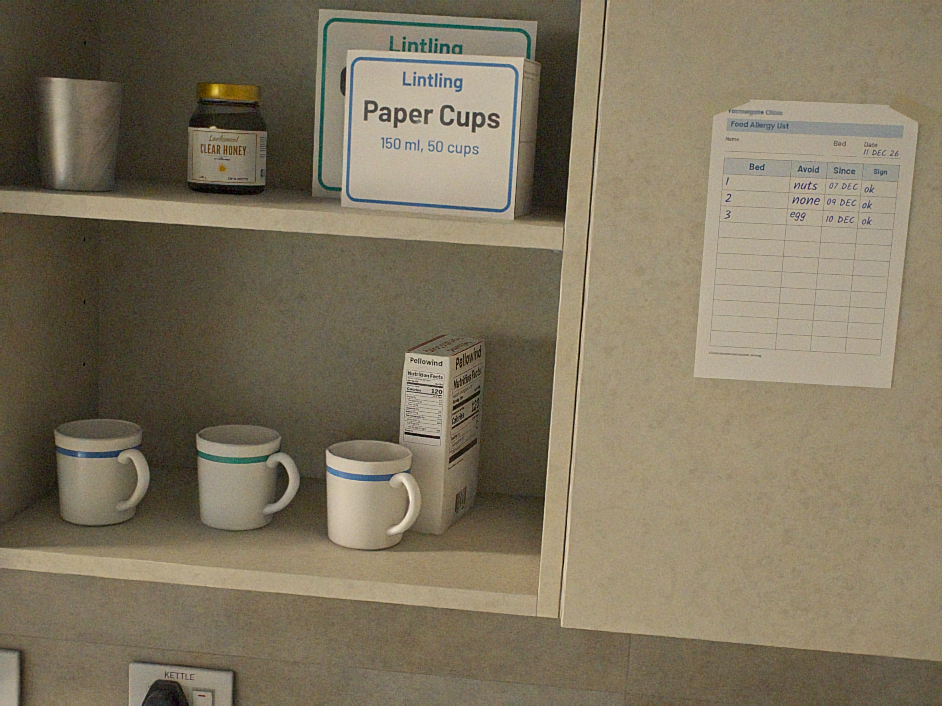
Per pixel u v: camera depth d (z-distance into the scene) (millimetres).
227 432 1180
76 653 1401
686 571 987
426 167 1031
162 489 1247
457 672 1364
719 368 955
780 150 922
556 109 1228
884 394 948
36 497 1185
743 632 991
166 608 1382
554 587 1020
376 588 1034
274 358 1299
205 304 1295
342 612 1364
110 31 1254
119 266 1296
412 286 1272
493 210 1025
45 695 1414
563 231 980
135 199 1007
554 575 1018
